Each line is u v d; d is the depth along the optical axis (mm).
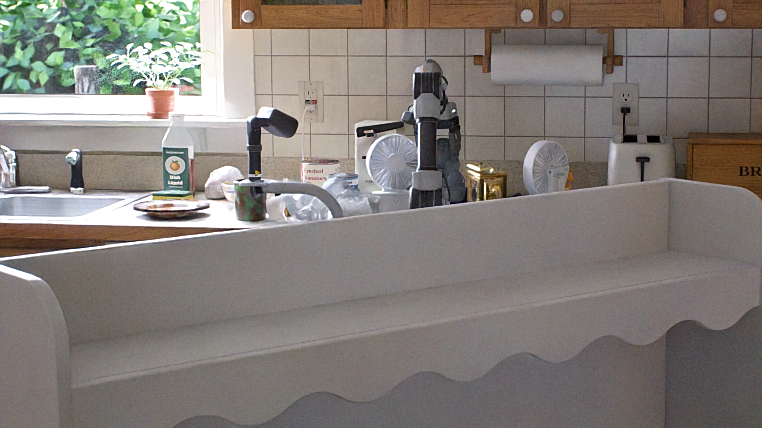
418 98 3534
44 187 4552
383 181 4111
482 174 3818
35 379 1815
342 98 4482
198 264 2101
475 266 2390
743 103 4276
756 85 4263
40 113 4734
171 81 4545
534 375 2488
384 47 4438
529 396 2486
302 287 2205
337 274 2238
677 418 2659
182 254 2084
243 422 1942
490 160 4416
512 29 4364
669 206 2629
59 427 1781
